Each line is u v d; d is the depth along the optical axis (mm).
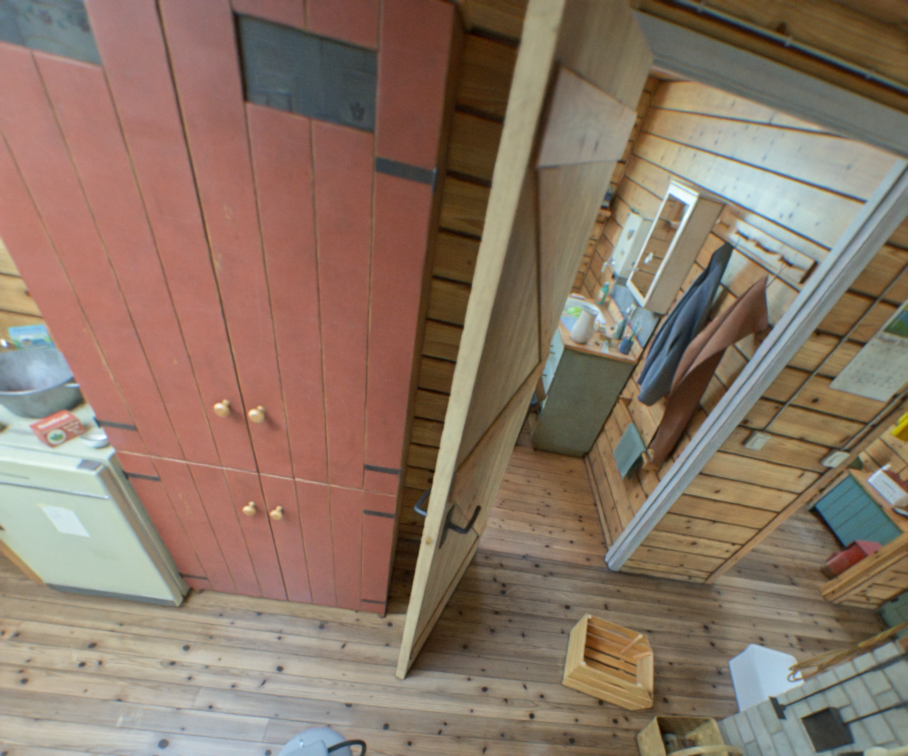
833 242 1372
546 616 2232
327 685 1769
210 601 1901
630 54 739
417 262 844
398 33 604
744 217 1832
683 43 936
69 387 1286
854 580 2607
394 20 594
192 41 613
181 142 705
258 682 1717
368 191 755
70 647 1647
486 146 1103
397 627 2014
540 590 2338
